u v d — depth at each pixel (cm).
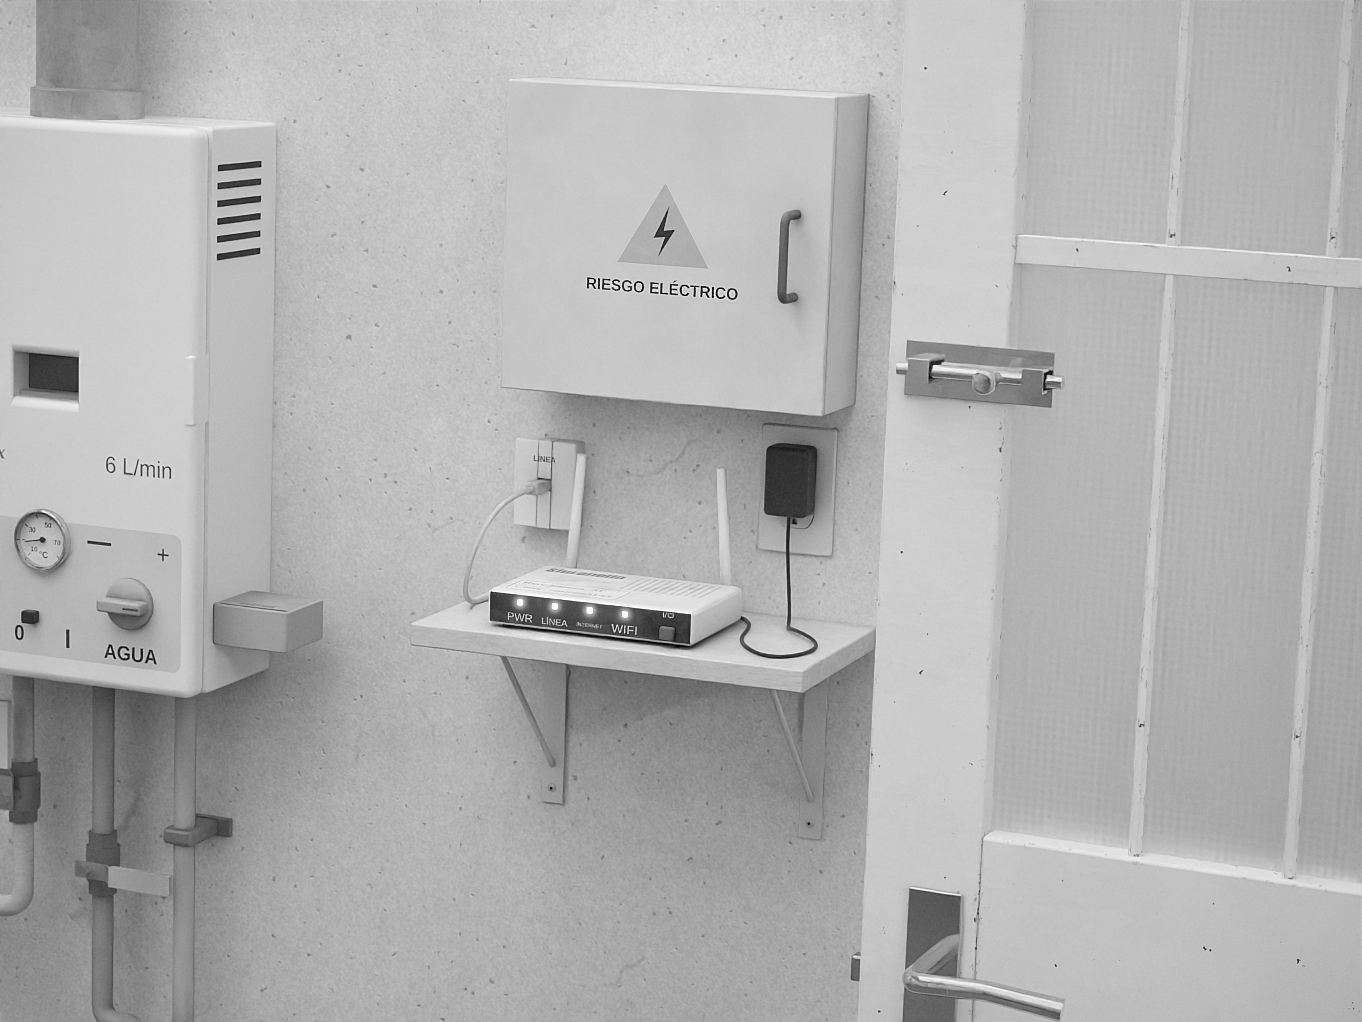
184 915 305.8
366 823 303.1
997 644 232.1
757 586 284.9
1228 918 226.7
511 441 291.6
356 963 305.8
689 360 274.0
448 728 298.4
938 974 235.8
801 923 288.2
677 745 290.1
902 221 228.8
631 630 270.2
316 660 302.5
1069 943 231.8
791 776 286.4
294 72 294.1
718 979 292.1
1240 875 226.0
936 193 227.5
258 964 309.9
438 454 294.5
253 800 307.3
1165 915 228.6
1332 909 223.6
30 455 293.0
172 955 307.2
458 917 301.0
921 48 226.4
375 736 301.3
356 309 295.4
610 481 288.6
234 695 306.3
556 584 277.1
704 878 291.1
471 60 287.4
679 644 269.1
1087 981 231.7
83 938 316.9
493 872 298.9
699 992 293.0
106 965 310.2
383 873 303.2
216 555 292.7
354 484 298.2
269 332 298.0
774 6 276.2
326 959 307.0
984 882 233.8
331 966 306.9
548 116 275.4
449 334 292.3
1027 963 233.3
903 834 235.8
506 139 287.3
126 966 315.5
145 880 302.8
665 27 280.2
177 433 287.0
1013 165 225.0
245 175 290.9
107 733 306.1
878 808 236.3
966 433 229.3
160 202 284.1
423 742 299.6
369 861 303.6
